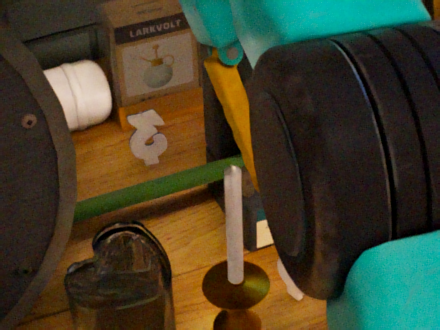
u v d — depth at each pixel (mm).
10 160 672
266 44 411
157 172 1044
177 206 1001
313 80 337
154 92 1088
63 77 1056
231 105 719
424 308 330
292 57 348
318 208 330
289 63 346
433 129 332
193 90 1102
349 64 343
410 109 335
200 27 701
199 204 1003
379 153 328
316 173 327
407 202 332
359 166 327
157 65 1067
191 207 1000
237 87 717
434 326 329
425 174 333
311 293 363
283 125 348
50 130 669
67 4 1160
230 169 628
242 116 723
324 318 877
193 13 698
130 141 1030
